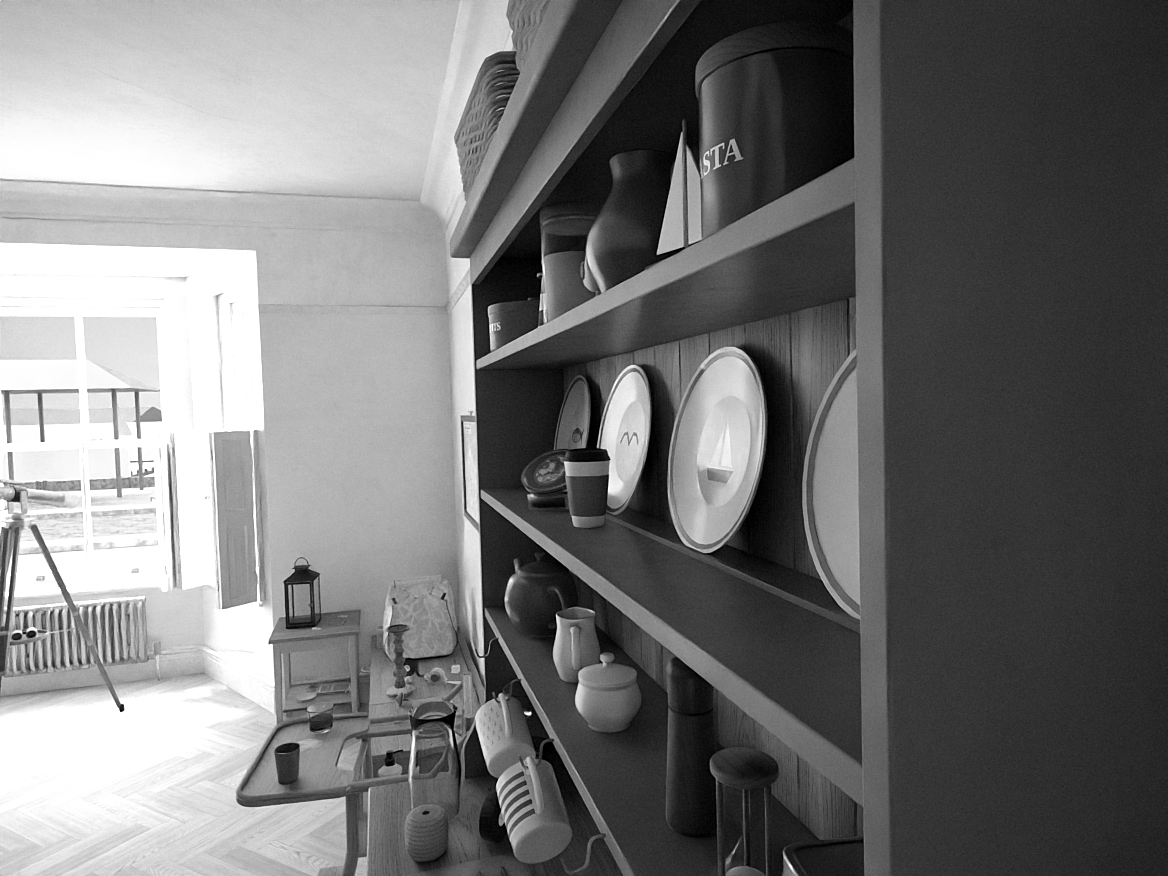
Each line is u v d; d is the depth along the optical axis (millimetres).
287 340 4173
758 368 791
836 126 488
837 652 490
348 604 4306
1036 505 328
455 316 4035
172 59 2488
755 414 771
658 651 1115
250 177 3722
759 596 637
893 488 308
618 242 752
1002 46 315
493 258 1297
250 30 2313
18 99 2770
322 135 3189
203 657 4914
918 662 314
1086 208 330
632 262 754
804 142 482
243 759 3659
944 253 311
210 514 4832
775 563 765
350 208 4168
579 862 1288
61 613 4664
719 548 782
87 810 3232
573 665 1093
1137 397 341
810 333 695
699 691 718
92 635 4650
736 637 527
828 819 698
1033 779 332
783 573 720
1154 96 338
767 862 598
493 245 1260
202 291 4693
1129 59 333
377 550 4340
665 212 699
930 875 319
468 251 1512
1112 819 345
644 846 708
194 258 4276
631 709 949
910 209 306
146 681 4793
